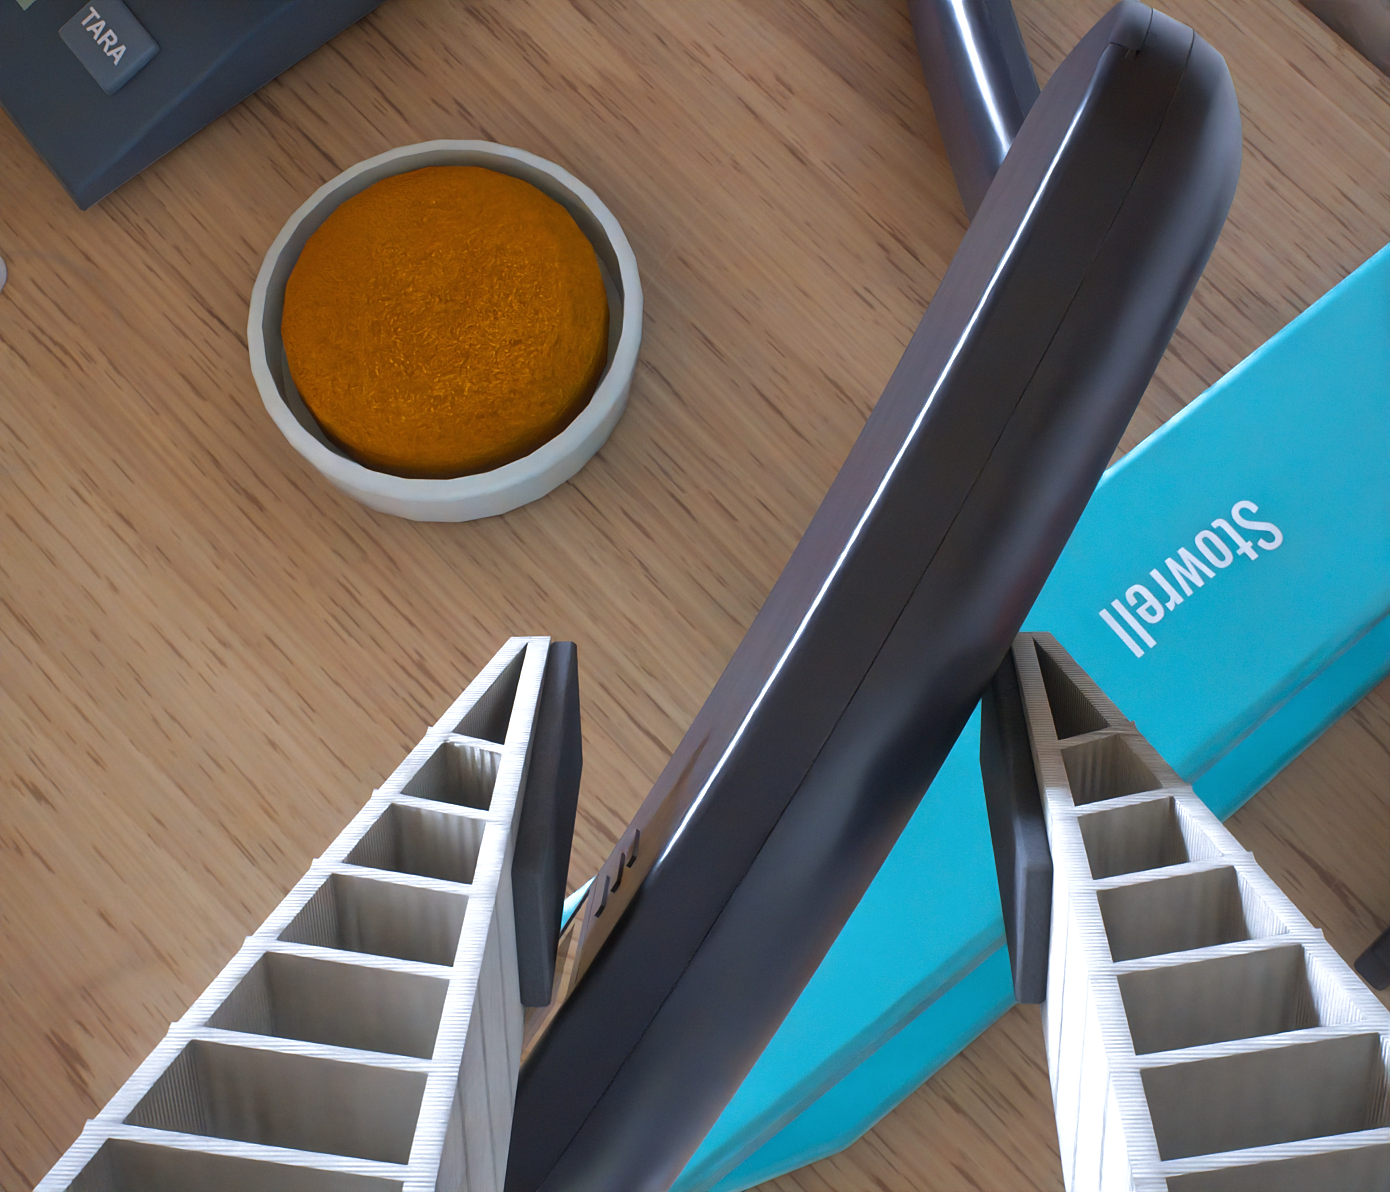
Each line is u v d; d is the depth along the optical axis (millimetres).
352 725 493
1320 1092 128
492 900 143
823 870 158
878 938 405
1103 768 163
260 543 508
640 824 192
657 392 517
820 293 523
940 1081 463
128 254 534
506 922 150
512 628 499
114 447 518
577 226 506
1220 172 158
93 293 531
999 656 163
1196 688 418
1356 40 574
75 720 496
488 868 147
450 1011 132
